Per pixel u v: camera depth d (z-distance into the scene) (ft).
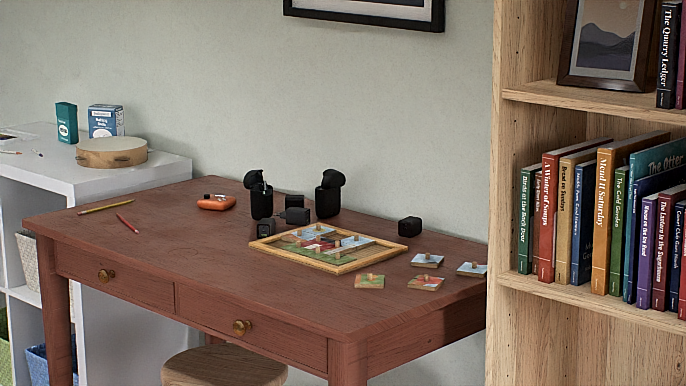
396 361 7.861
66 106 11.748
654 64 7.646
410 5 9.091
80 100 12.518
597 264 7.235
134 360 11.169
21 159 11.254
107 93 12.157
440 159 9.246
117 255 8.842
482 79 8.819
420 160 9.391
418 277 8.163
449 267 8.455
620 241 7.139
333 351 7.510
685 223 6.728
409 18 9.123
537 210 7.518
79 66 12.412
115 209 9.955
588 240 7.414
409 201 9.554
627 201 7.102
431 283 8.044
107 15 11.904
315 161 10.222
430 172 9.342
